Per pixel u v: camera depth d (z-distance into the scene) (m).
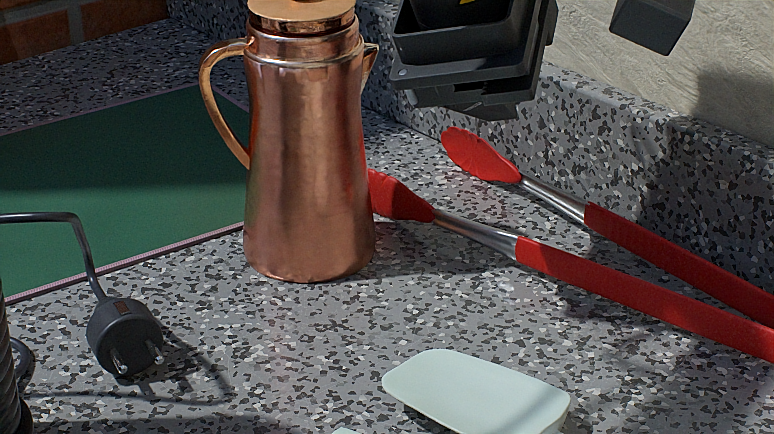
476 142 0.937
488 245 0.843
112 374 0.746
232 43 0.788
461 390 0.710
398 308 0.803
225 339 0.775
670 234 0.855
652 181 0.853
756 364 0.752
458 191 0.928
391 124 1.021
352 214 0.820
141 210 0.901
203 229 0.879
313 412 0.716
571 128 0.890
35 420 0.711
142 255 0.851
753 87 0.802
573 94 0.880
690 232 0.843
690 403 0.722
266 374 0.746
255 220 0.825
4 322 0.628
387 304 0.806
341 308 0.803
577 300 0.809
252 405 0.722
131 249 0.857
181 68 1.114
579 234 0.877
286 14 0.765
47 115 1.037
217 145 0.985
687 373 0.745
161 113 1.032
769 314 0.768
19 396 0.681
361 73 0.800
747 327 0.744
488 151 0.929
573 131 0.890
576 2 0.883
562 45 0.904
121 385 0.737
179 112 1.034
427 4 0.715
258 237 0.826
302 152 0.793
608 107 0.861
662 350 0.764
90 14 1.182
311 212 0.808
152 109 1.039
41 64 1.123
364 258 0.838
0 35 1.133
